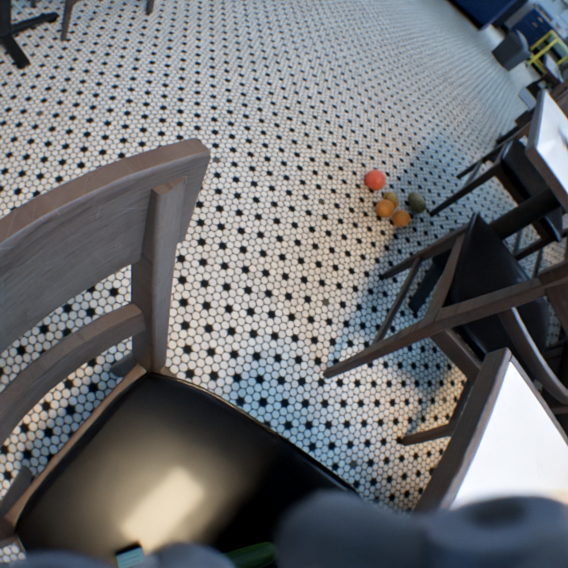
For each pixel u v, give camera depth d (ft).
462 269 2.830
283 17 5.801
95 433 1.381
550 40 14.632
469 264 2.882
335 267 4.183
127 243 0.784
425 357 4.328
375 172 4.708
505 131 8.496
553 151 2.465
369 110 5.668
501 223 3.852
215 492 1.503
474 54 10.445
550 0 13.767
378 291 4.343
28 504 1.132
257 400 3.281
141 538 1.283
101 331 1.061
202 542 1.384
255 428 1.713
